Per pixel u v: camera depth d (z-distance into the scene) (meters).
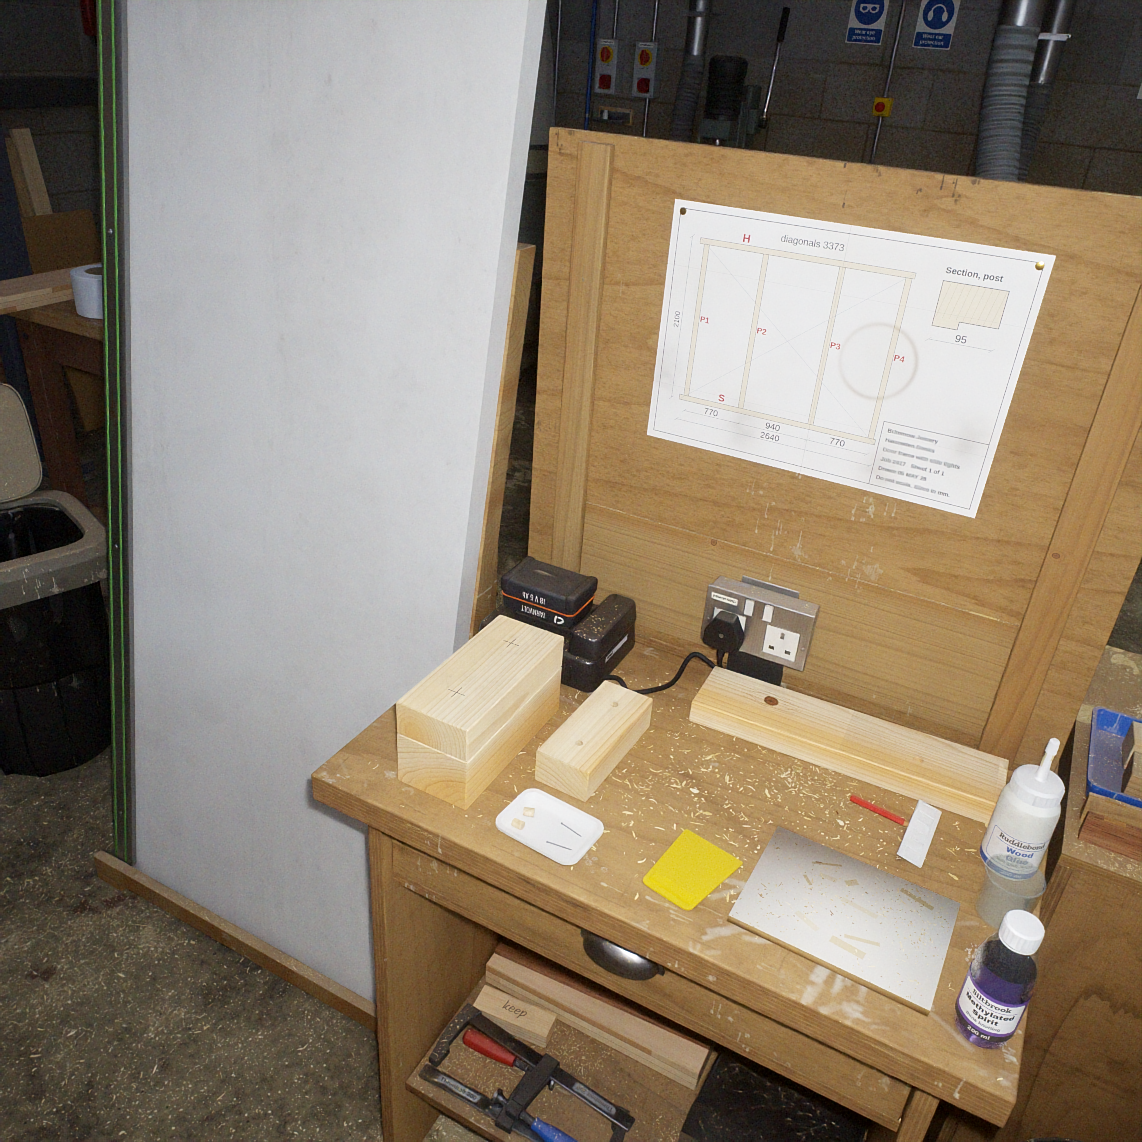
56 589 2.056
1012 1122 1.371
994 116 2.337
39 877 2.029
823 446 1.177
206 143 1.455
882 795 1.157
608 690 1.230
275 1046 1.733
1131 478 1.033
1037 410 1.049
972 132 4.024
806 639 1.250
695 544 1.317
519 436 4.373
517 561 3.355
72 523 2.266
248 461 1.578
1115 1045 1.238
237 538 1.634
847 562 1.228
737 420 1.216
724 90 4.022
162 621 1.775
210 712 1.778
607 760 1.136
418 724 1.067
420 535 1.456
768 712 1.233
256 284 1.479
